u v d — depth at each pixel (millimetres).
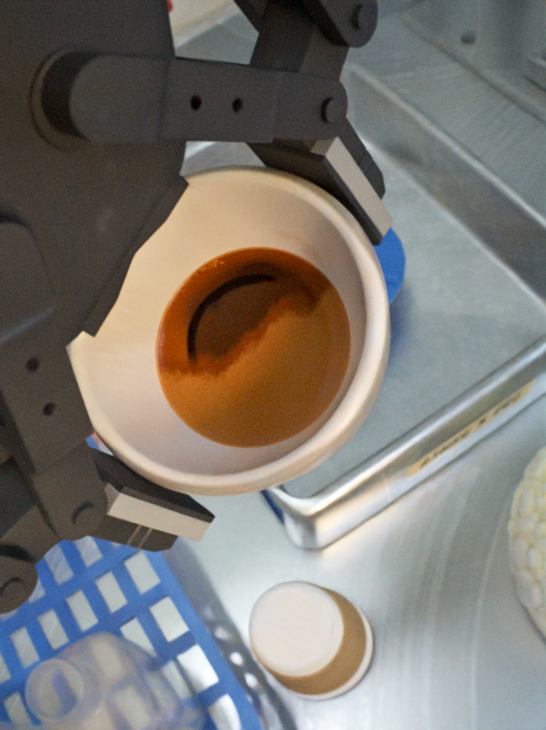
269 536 474
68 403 115
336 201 152
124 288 180
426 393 485
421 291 522
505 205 472
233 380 183
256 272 185
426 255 535
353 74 556
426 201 558
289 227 172
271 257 184
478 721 389
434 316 510
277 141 149
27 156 99
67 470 128
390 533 455
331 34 131
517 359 409
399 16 682
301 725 414
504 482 451
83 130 94
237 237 183
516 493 398
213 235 182
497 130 585
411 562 443
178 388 188
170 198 121
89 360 171
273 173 158
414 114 516
